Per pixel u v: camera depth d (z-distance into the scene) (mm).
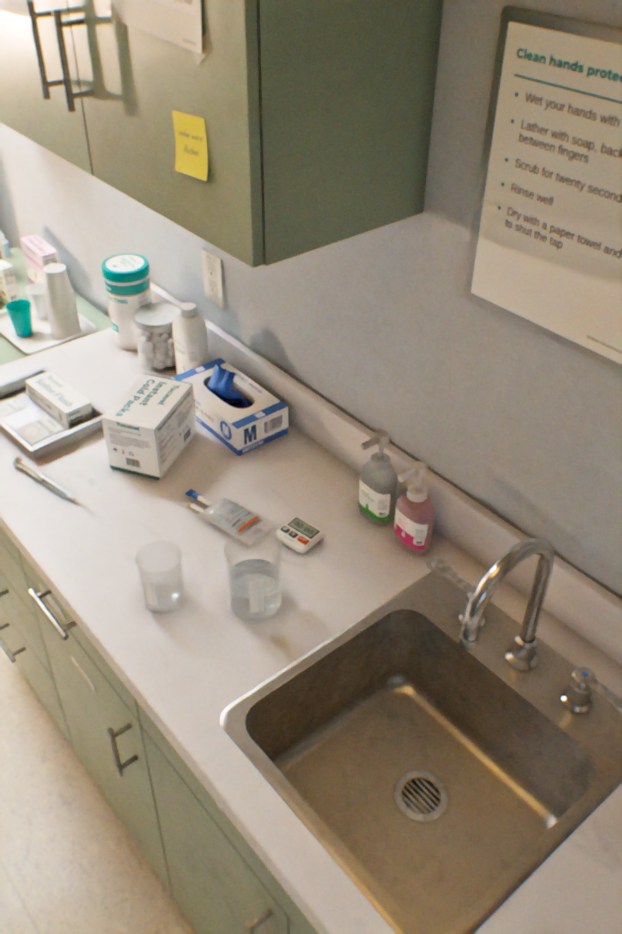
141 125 1180
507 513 1375
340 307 1512
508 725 1266
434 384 1393
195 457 1659
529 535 1354
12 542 1648
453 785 1288
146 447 1563
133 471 1613
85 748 1907
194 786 1279
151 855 1780
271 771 1119
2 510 1528
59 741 2180
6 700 2278
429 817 1245
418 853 1203
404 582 1398
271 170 1039
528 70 1018
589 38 943
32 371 1848
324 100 1041
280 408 1682
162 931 1815
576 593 1283
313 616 1337
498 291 1191
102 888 1886
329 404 1635
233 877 1308
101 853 1949
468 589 1302
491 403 1306
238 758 1136
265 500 1559
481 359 1286
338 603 1359
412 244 1307
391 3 1036
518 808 1259
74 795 2062
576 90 979
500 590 1386
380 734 1357
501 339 1238
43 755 2148
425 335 1364
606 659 1276
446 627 1320
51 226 2434
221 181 1077
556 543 1313
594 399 1148
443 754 1330
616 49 924
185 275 1918
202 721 1181
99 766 1855
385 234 1346
